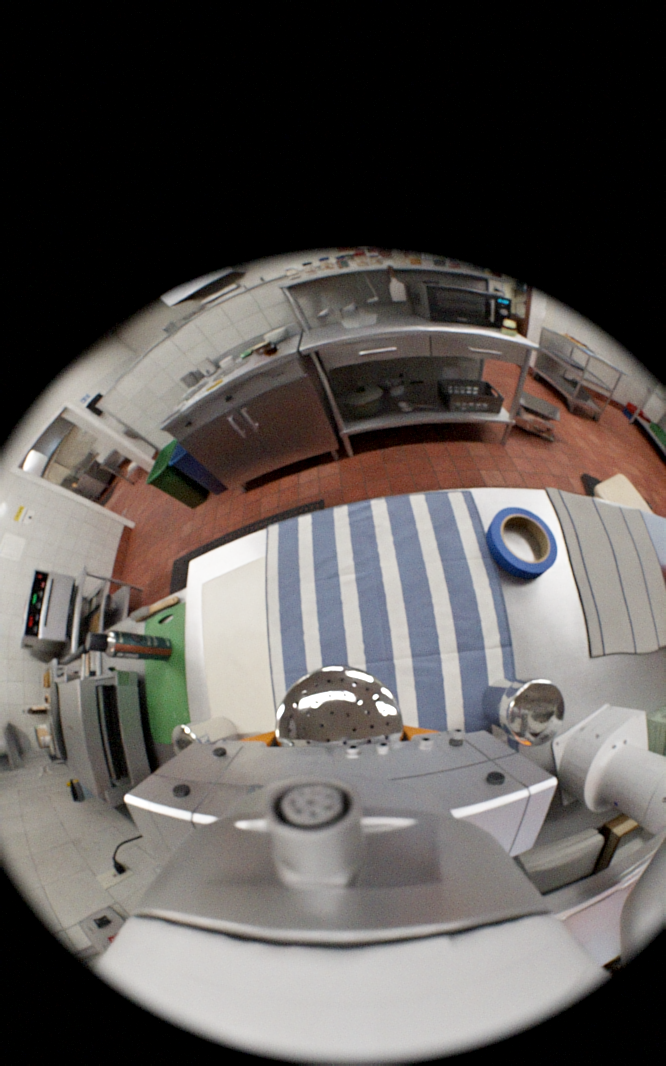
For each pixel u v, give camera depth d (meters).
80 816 0.383
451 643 0.302
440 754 0.082
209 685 0.387
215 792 0.058
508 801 0.051
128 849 0.358
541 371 0.778
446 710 0.299
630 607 0.227
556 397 0.935
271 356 0.512
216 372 0.645
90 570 1.508
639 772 0.114
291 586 0.358
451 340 0.391
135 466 2.028
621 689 0.232
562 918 0.081
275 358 0.497
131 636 0.404
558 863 0.195
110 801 0.355
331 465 1.387
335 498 1.358
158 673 0.538
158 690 0.535
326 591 0.345
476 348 0.402
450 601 0.305
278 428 0.987
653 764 0.101
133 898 0.195
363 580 0.334
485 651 0.291
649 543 0.205
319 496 1.387
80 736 0.349
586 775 0.184
